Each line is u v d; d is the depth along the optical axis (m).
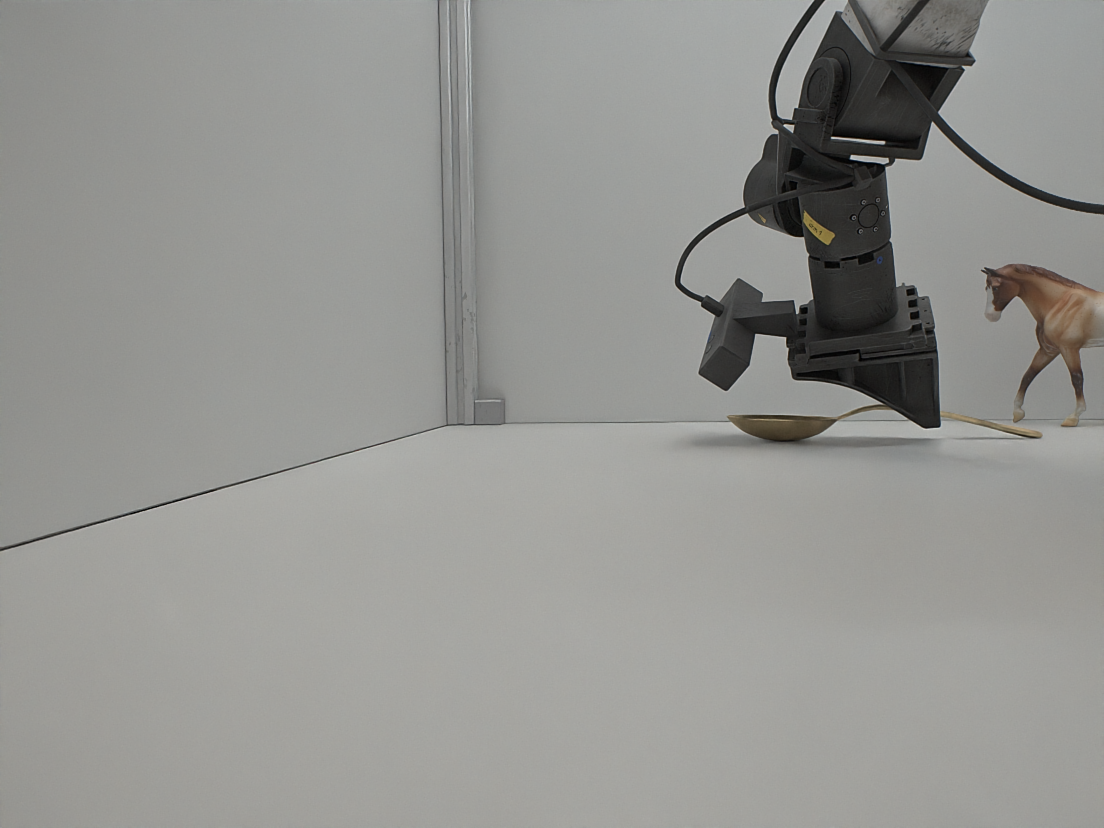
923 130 0.505
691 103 0.828
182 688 0.134
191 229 0.354
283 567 0.219
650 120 0.833
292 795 0.099
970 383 0.821
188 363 0.350
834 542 0.242
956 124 0.807
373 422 0.602
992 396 0.819
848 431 0.690
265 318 0.425
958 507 0.301
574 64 0.837
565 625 0.165
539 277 0.854
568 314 0.853
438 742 0.113
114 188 0.301
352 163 0.560
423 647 0.153
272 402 0.432
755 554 0.227
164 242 0.333
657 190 0.837
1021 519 0.276
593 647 0.151
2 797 0.099
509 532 0.264
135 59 0.314
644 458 0.489
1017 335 0.814
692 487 0.362
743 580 0.199
